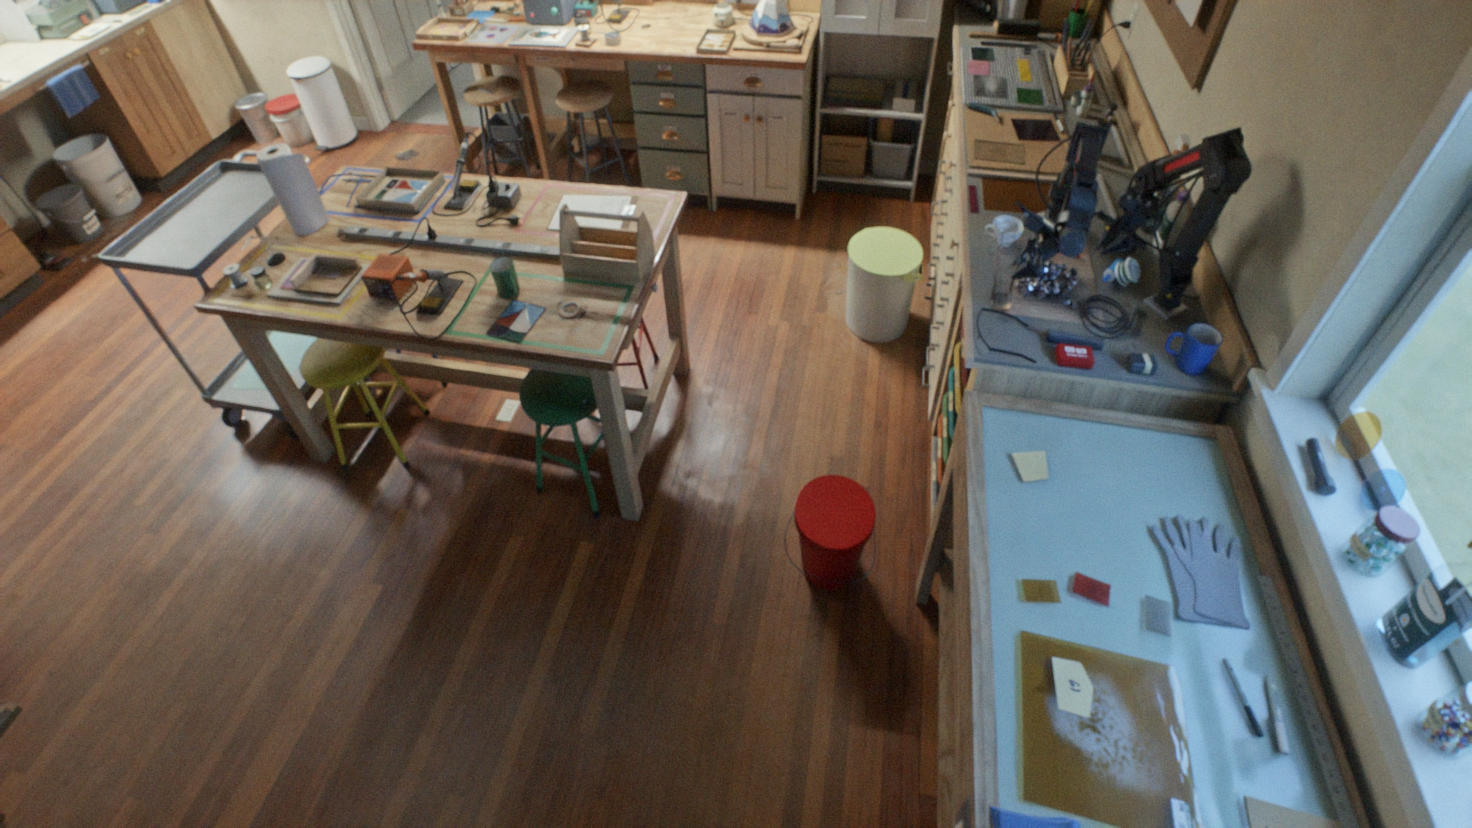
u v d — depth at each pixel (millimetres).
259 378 2748
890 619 2380
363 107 4810
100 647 2406
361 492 2812
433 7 5227
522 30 3662
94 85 4009
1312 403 1581
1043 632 1411
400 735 2180
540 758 2124
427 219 2461
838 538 2252
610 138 4546
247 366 3070
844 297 3500
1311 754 1241
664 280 2846
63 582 2582
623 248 2354
